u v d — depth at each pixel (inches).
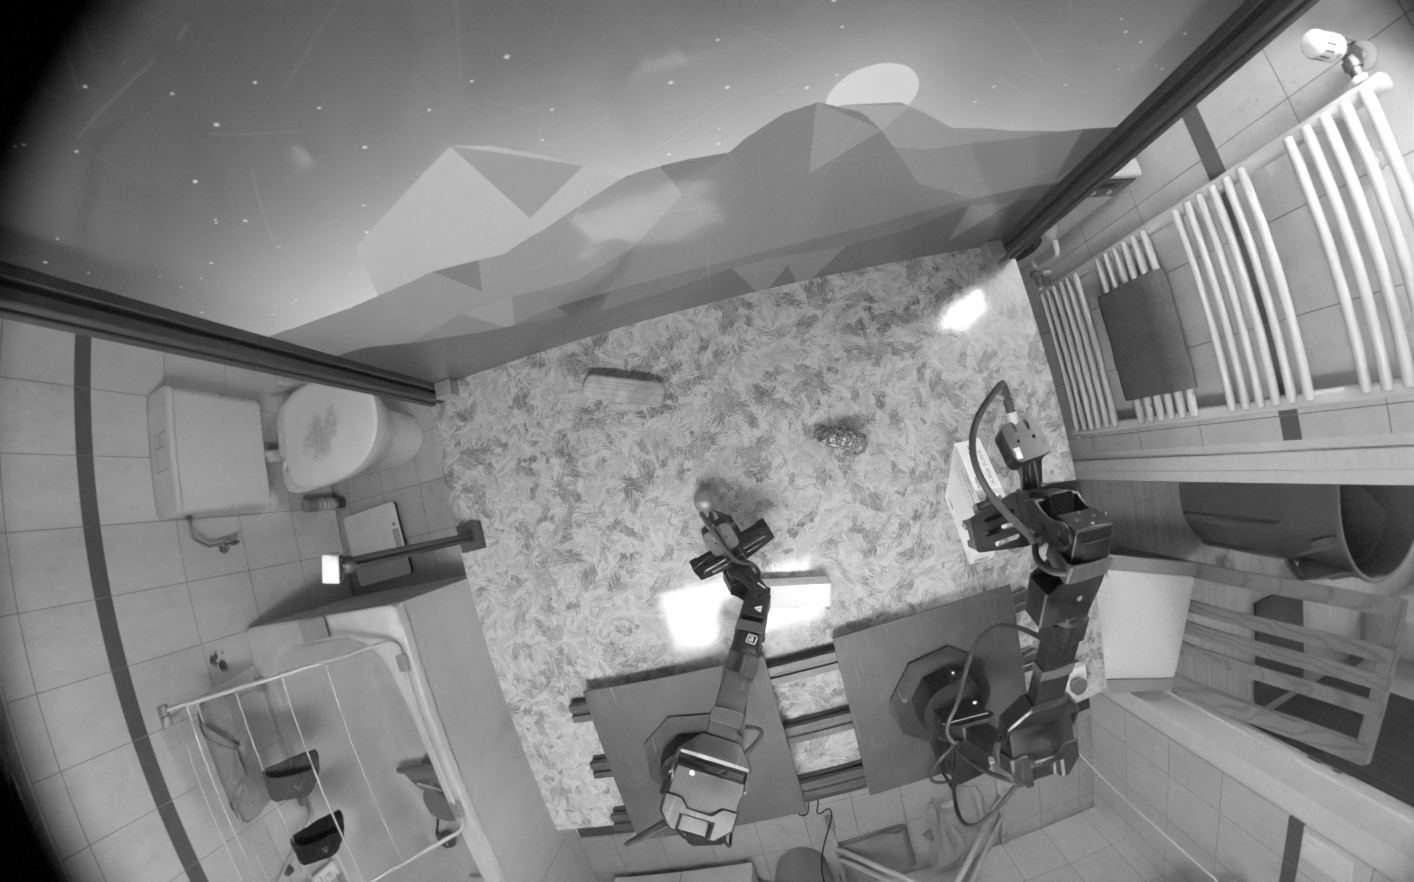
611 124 16.68
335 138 12.04
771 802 37.21
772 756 37.32
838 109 18.88
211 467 44.31
